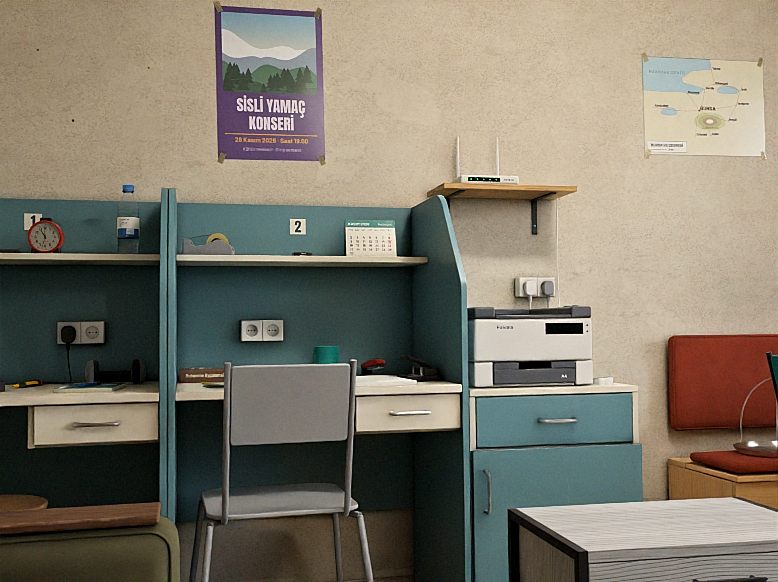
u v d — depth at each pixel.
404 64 2.952
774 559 1.360
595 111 3.110
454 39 2.997
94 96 2.716
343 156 2.892
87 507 1.398
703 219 3.195
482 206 2.999
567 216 3.071
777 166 3.274
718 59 3.233
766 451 2.953
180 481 2.702
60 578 1.291
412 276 2.888
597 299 3.086
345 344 2.838
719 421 3.108
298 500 2.256
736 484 2.731
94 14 2.725
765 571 1.356
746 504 1.626
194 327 2.728
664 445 3.125
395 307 2.881
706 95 3.215
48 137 2.680
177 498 2.698
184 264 2.677
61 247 2.647
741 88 3.249
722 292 3.202
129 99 2.740
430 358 2.677
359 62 2.916
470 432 2.422
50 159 2.679
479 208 2.996
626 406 2.532
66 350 2.639
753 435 3.209
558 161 3.070
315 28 2.884
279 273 2.796
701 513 1.550
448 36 2.992
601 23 3.128
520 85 3.047
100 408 2.162
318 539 2.826
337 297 2.837
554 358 2.531
